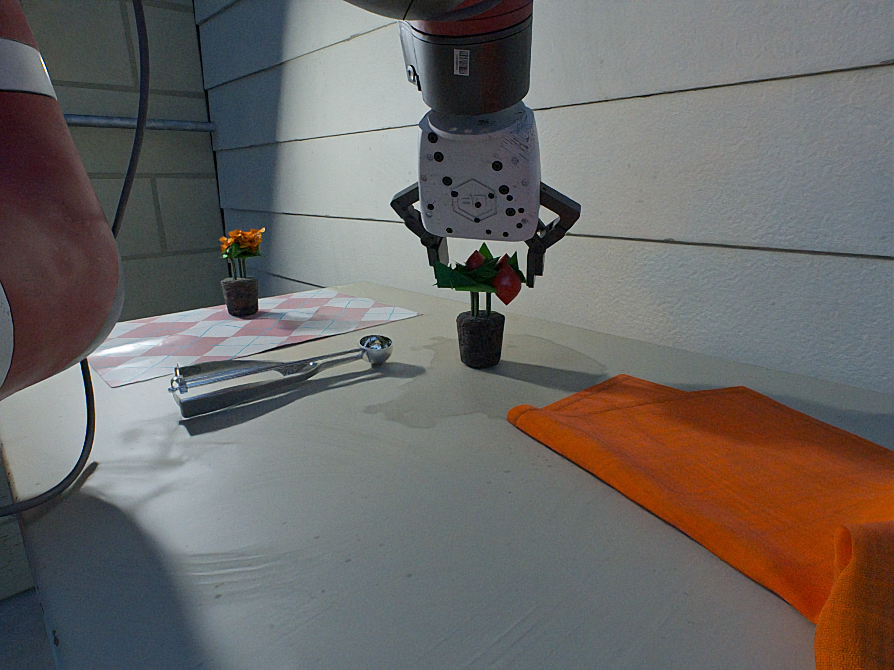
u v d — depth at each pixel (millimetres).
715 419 400
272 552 270
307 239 1171
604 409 421
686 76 535
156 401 460
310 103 1048
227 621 228
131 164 363
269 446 378
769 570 238
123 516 302
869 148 446
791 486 315
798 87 475
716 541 258
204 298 1499
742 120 511
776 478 323
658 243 598
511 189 419
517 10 330
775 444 364
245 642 218
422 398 456
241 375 466
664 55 547
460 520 293
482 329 506
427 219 461
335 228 1081
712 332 571
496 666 205
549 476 334
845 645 178
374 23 859
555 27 632
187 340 632
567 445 345
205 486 330
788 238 499
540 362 540
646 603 234
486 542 275
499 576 251
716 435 377
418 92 820
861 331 476
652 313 616
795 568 243
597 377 497
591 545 271
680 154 558
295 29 1031
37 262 292
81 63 1211
